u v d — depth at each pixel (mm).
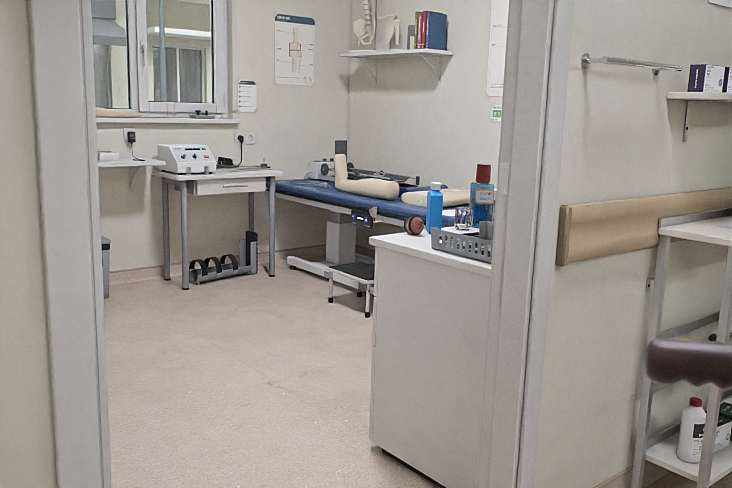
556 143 1638
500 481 1811
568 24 1592
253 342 3435
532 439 1783
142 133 4381
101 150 4238
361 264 4208
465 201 3982
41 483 1013
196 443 2412
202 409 2677
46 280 960
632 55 1801
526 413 1747
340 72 5265
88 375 1018
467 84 4398
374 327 2330
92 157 981
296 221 5238
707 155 2158
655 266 2066
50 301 966
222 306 4014
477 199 2485
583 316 1862
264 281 4598
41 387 990
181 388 2864
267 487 2152
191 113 4634
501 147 1714
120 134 4295
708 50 2051
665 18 1872
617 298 1958
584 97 1699
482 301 1938
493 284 1777
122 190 4361
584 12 1643
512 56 1661
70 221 965
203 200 4724
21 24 897
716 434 2143
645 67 1731
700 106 2077
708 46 2047
